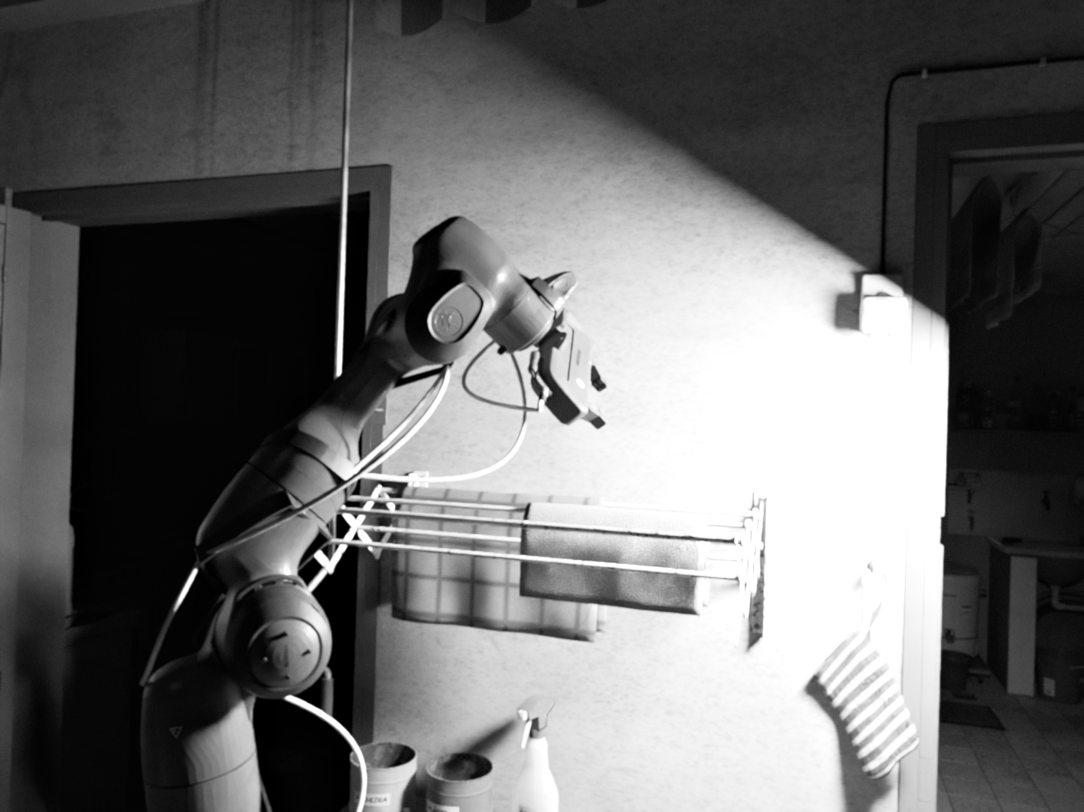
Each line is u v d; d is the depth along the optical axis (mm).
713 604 1515
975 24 1394
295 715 4226
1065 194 3238
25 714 2104
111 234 4449
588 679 1589
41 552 2135
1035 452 5466
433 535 1412
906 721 1356
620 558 1196
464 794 1499
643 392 1568
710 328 1529
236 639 790
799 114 1484
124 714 2758
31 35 2089
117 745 2733
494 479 1662
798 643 1467
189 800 805
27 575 2099
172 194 1929
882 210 1428
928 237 1407
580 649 1596
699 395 1532
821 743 1452
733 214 1519
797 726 1465
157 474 4681
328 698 1574
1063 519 5406
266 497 843
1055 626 5346
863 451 1438
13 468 2014
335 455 879
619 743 1567
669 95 1562
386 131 1755
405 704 1715
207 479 5193
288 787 3421
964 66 1398
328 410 960
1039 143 1356
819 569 1457
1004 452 5525
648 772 1549
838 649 1413
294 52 1832
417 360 968
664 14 1569
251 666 786
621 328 1584
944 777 3721
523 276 1008
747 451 1501
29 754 2118
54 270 2149
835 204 1461
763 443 1492
